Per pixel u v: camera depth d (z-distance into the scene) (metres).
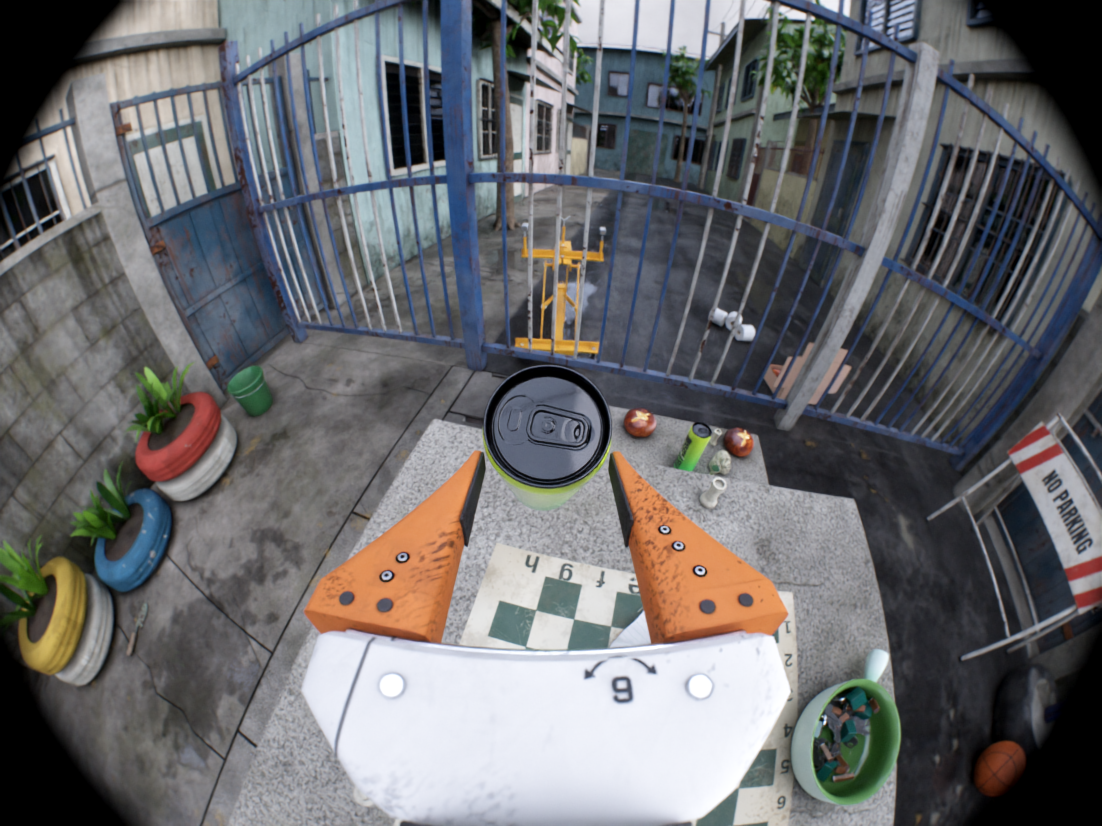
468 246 1.393
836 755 0.191
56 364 0.510
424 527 0.102
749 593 0.076
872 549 1.081
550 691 0.052
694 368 1.583
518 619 0.370
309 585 0.980
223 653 0.699
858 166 2.479
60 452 0.554
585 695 0.052
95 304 0.668
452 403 1.700
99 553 0.641
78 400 0.651
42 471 0.446
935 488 1.288
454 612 0.371
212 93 1.351
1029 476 0.581
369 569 0.084
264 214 1.455
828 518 0.464
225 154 1.843
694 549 0.094
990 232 0.952
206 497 1.145
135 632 0.585
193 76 1.070
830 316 1.212
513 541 0.448
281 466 1.336
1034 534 0.649
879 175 2.186
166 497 1.091
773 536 0.449
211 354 1.501
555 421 0.145
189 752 0.386
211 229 1.250
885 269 2.348
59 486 0.537
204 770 0.367
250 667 0.699
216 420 1.211
